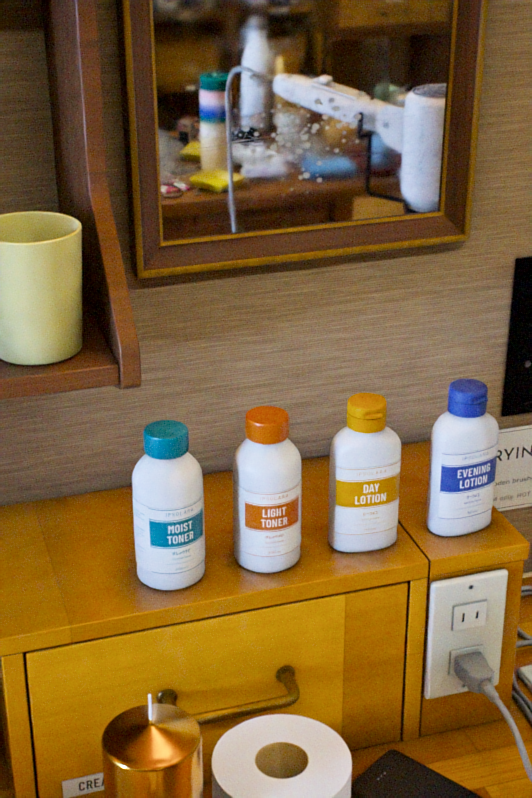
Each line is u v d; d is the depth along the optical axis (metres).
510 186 1.179
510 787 1.099
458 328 1.227
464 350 1.240
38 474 1.158
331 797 0.924
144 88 1.021
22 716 1.012
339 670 1.091
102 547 1.090
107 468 1.176
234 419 1.195
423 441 1.262
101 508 1.148
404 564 1.066
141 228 1.064
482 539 1.101
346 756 0.961
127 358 0.872
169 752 0.866
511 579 1.107
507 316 1.238
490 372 1.260
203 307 1.137
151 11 1.001
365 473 1.047
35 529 1.117
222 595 1.026
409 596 1.082
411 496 1.166
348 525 1.068
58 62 0.950
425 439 1.270
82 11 0.851
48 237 0.897
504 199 1.183
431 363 1.235
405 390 1.239
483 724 1.170
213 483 1.188
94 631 0.999
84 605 1.015
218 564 1.066
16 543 1.097
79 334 0.888
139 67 1.011
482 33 1.081
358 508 1.060
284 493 1.022
